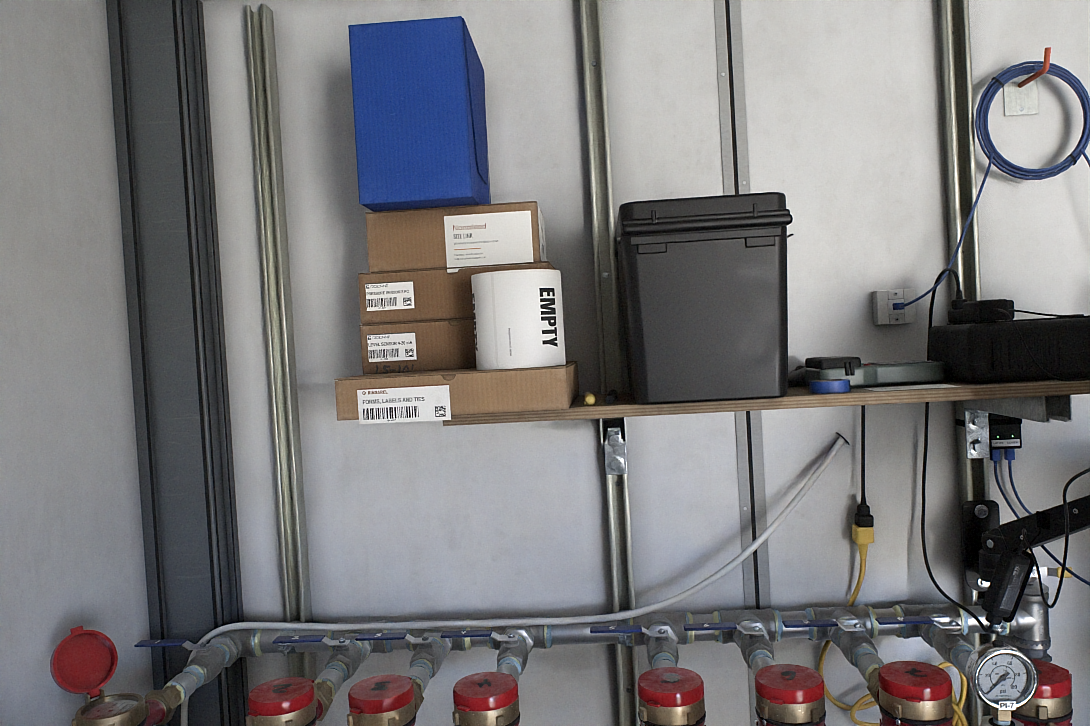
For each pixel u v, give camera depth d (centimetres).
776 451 170.0
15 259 138.9
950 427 167.2
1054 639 166.9
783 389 132.0
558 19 170.7
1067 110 163.7
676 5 168.8
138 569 169.2
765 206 130.0
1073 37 163.2
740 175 168.6
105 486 159.9
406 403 136.5
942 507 167.8
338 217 175.5
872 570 169.2
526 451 173.9
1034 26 163.7
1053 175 159.0
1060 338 135.4
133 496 168.8
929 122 165.7
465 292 151.2
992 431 162.8
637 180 170.5
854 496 169.1
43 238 146.1
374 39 142.5
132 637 165.9
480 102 159.7
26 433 139.3
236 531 178.4
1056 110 163.8
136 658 166.8
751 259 130.5
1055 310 165.0
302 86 175.3
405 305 152.2
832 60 166.8
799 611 164.5
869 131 166.7
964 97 164.2
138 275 169.6
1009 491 166.7
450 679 176.6
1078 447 165.4
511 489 174.4
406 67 142.3
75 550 150.1
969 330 137.0
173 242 170.2
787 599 170.7
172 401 171.2
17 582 135.4
